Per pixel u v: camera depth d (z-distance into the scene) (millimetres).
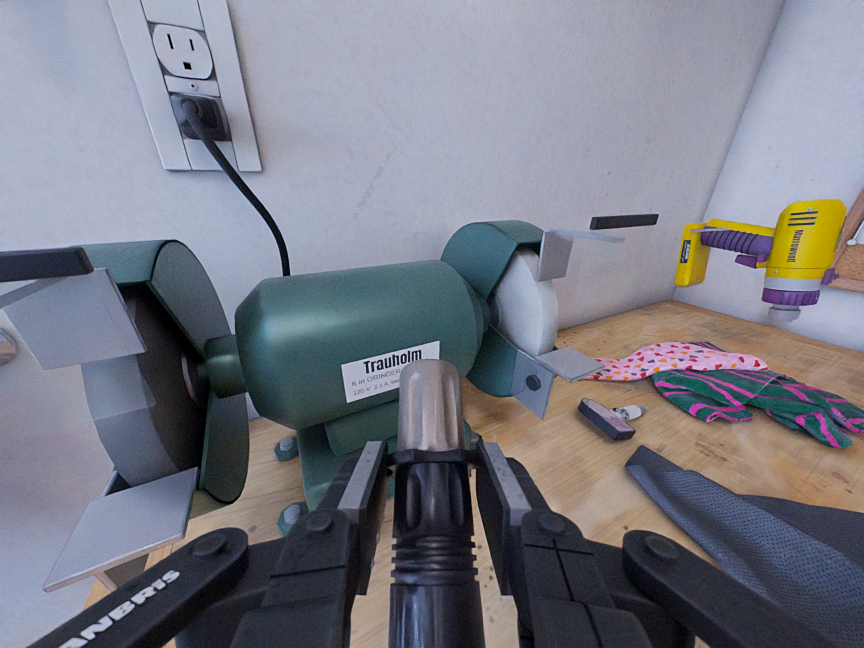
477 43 299
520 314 252
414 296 209
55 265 70
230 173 192
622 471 281
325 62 250
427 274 226
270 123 249
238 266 280
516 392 262
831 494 258
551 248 213
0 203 199
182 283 173
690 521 227
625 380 407
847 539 222
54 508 286
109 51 195
